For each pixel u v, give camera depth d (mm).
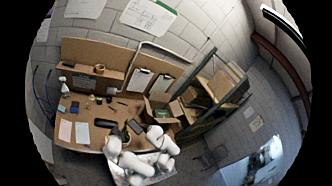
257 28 880
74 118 562
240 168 2346
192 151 2166
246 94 1985
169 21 690
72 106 599
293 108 630
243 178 1868
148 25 665
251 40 1165
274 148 2091
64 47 375
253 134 1585
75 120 559
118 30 598
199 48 1029
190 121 1269
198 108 1637
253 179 1281
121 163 338
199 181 1486
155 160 914
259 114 1581
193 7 625
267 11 205
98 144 589
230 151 1968
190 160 1917
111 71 785
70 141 396
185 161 1839
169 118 1078
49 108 588
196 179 1516
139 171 347
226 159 1966
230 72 1050
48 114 596
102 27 510
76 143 434
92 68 657
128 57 786
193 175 1590
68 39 360
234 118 2162
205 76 1481
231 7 637
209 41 988
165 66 1020
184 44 931
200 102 1489
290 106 747
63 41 332
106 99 967
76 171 477
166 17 653
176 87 1428
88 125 637
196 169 1762
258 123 1548
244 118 1921
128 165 340
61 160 364
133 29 647
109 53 676
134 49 791
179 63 1109
